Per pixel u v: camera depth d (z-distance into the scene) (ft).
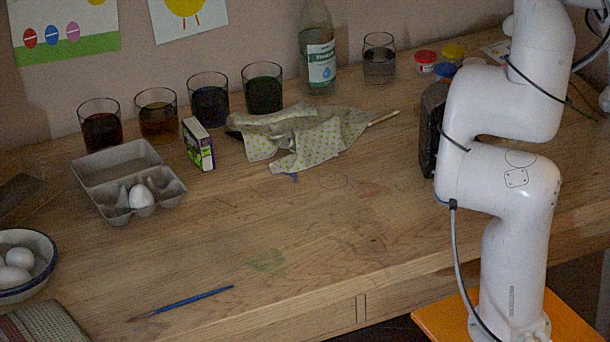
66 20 6.932
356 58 7.911
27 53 6.945
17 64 6.957
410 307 6.488
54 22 6.908
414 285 6.398
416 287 6.413
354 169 6.843
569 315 5.756
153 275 6.128
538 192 5.032
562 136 7.013
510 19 7.979
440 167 5.189
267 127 7.241
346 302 6.261
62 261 6.269
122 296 6.000
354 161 6.912
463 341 5.644
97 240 6.407
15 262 6.098
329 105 7.458
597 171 6.692
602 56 7.480
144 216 6.519
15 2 6.747
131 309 5.911
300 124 7.191
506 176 5.071
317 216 6.480
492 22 8.206
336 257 6.169
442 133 5.154
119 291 6.034
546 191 5.039
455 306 5.857
